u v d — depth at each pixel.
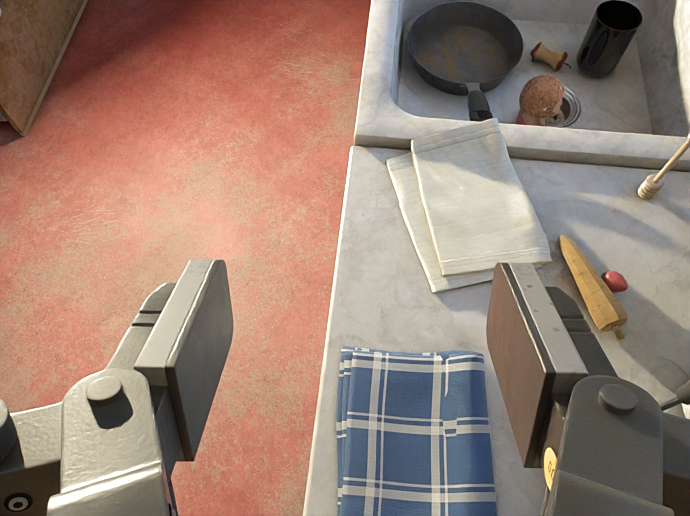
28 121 1.886
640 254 0.648
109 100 1.946
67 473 0.071
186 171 1.808
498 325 0.118
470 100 0.880
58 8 1.990
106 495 0.062
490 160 0.692
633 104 0.967
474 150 0.695
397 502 0.527
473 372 0.566
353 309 0.621
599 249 0.652
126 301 1.606
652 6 0.980
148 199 1.761
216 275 0.115
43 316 1.588
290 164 1.816
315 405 1.468
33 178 1.802
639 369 0.588
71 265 1.660
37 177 1.803
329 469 0.547
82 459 0.073
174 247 1.683
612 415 0.079
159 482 0.064
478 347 0.600
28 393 1.490
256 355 1.530
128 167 1.817
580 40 1.038
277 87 1.965
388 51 0.776
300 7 2.145
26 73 1.849
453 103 0.974
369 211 0.678
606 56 0.939
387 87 0.748
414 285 0.634
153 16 2.132
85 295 1.616
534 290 0.108
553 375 0.088
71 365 1.523
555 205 0.679
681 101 0.863
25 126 1.869
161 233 1.705
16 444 0.081
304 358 1.525
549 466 0.090
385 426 0.558
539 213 0.674
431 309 0.620
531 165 0.706
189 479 1.390
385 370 0.582
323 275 1.636
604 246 0.653
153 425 0.077
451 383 0.570
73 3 2.078
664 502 0.079
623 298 0.624
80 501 0.061
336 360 0.596
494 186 0.681
